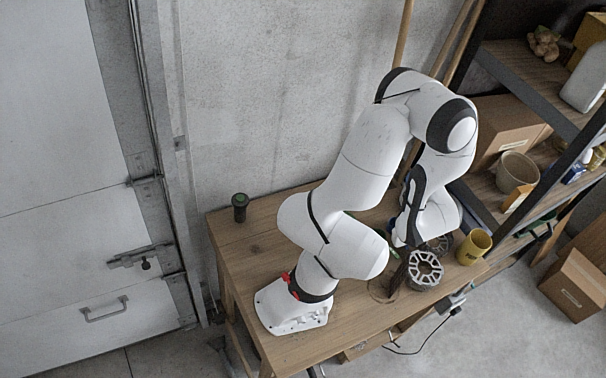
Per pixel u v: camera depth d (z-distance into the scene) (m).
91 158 0.775
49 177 0.752
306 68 0.951
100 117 0.713
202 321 1.670
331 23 0.874
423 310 1.513
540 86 0.958
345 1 0.840
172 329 1.689
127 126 0.761
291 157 1.206
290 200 0.788
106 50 0.616
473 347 1.855
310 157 1.253
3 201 0.729
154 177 0.888
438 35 1.074
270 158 1.161
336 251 0.742
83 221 0.903
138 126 0.776
